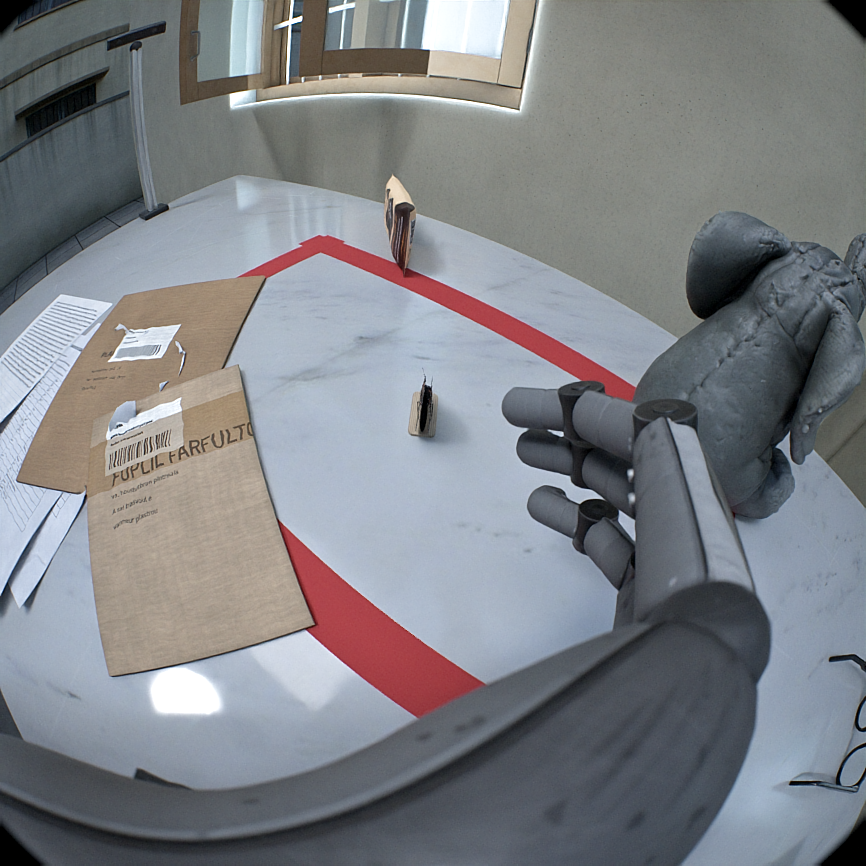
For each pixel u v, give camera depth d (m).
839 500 0.260
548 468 0.124
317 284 0.369
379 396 0.280
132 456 0.213
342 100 0.710
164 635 0.151
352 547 0.208
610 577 0.094
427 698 0.159
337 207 0.522
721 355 0.181
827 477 0.282
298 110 0.795
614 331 0.374
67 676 0.111
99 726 0.100
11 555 0.140
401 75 0.719
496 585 0.202
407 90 0.709
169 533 0.188
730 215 0.154
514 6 0.388
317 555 0.202
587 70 0.397
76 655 0.124
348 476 0.236
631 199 0.539
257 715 0.139
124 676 0.129
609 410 0.083
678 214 0.496
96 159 2.062
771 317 0.151
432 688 0.163
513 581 0.204
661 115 0.384
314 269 0.389
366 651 0.172
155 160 1.476
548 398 0.106
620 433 0.078
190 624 0.159
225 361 0.286
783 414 0.164
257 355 0.296
